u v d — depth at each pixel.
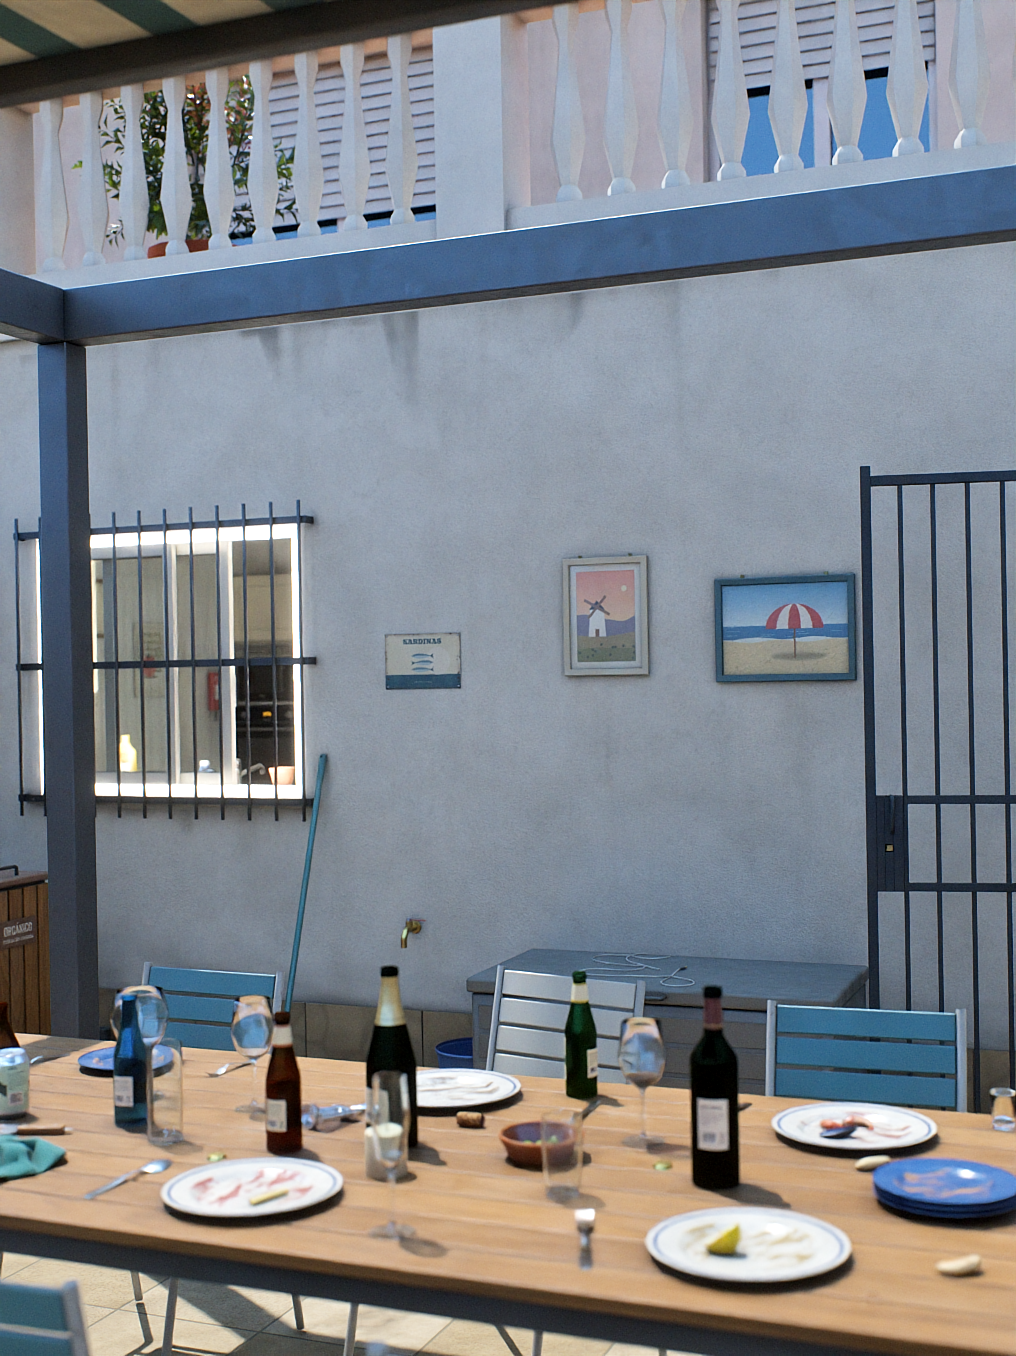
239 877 6.122
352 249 5.921
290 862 6.037
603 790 5.564
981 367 5.072
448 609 5.779
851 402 5.227
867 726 4.823
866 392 5.208
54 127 6.525
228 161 6.225
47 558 4.631
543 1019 3.726
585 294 5.569
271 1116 2.658
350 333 5.917
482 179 5.689
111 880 6.344
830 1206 2.349
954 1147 2.624
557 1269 2.121
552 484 5.623
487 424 5.714
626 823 5.533
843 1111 2.800
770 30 8.452
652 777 5.496
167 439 6.223
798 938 5.312
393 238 5.857
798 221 3.798
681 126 5.499
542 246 4.044
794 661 5.301
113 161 9.899
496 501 5.704
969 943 5.105
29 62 2.734
